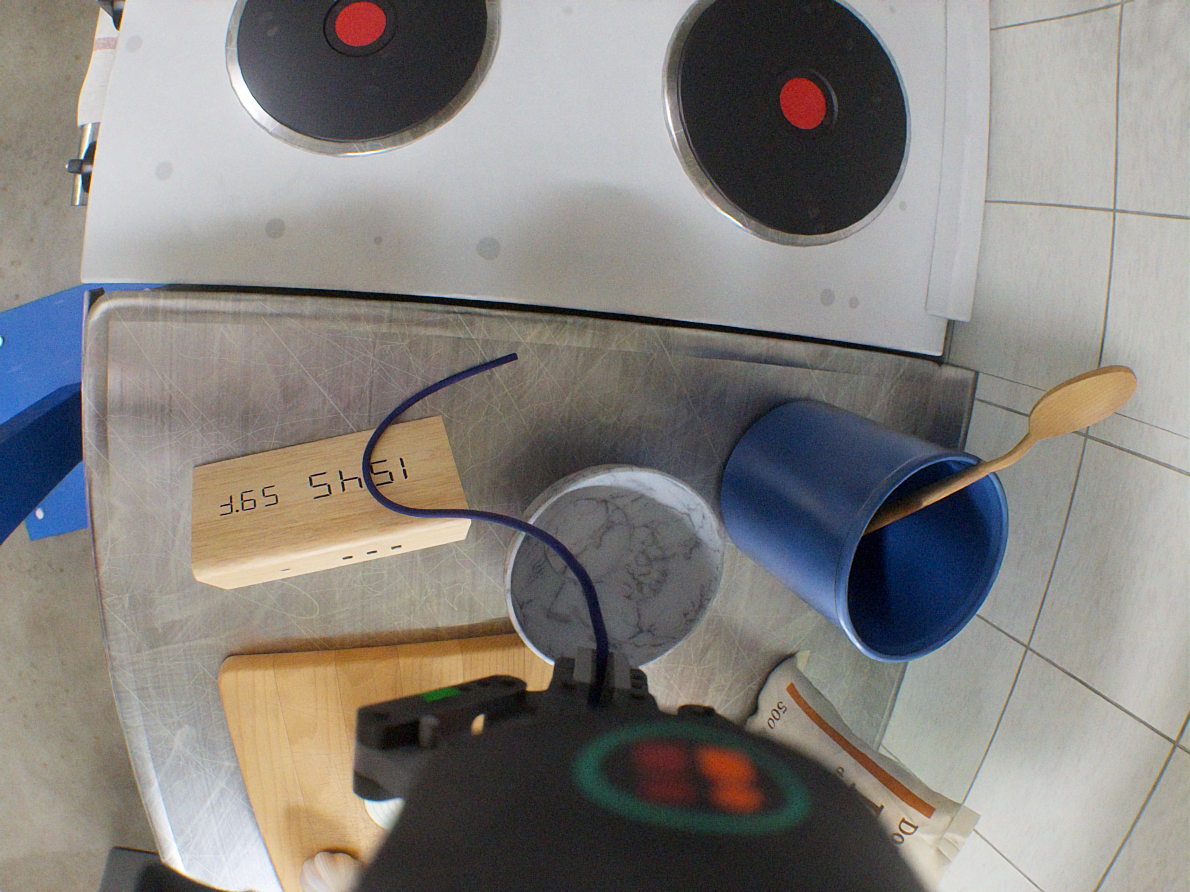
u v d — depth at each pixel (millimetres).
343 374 430
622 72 428
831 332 517
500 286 443
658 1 421
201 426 411
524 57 409
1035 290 466
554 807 64
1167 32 328
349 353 427
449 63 391
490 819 63
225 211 383
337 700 459
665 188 456
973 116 475
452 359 447
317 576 455
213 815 474
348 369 430
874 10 462
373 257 417
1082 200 414
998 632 488
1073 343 434
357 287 419
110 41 421
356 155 395
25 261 1045
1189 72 318
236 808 478
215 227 384
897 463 391
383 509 395
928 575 469
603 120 433
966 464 402
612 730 81
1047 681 435
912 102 490
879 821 77
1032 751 436
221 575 370
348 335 425
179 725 450
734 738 82
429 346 440
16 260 1037
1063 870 378
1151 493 368
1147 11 338
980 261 518
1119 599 385
